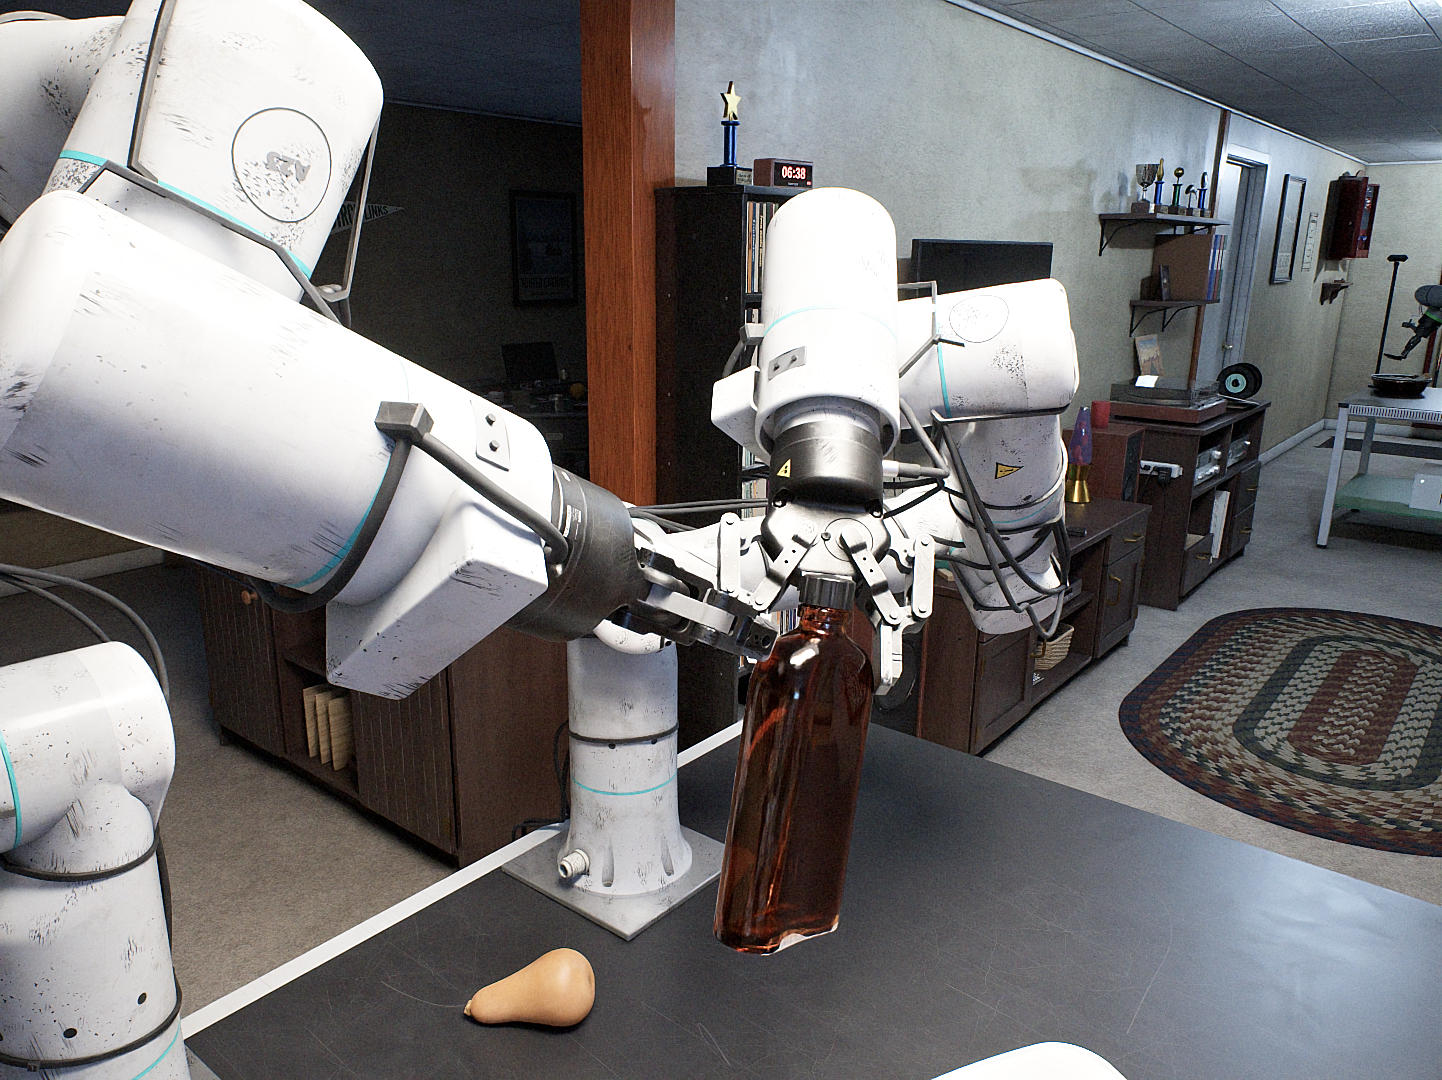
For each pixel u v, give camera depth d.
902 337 0.797
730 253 2.227
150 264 0.322
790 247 0.752
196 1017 1.015
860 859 1.284
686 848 1.259
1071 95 3.970
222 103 0.399
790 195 2.289
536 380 5.429
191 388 0.323
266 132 0.408
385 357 0.389
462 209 5.996
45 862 0.712
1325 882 1.248
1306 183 7.191
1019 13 3.405
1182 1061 0.969
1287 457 7.948
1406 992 1.063
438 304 5.984
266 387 0.339
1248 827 2.811
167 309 0.320
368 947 1.114
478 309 6.205
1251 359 6.868
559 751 2.675
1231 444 4.907
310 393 0.350
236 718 3.060
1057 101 3.884
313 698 2.901
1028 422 0.827
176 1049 0.806
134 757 0.724
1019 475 0.893
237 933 2.335
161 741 0.736
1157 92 4.669
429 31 3.789
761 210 2.265
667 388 2.414
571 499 0.449
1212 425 4.386
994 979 1.075
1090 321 4.532
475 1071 0.948
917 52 3.083
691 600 0.476
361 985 1.057
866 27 2.862
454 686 2.370
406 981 1.063
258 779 3.007
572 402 5.019
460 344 6.149
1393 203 8.642
